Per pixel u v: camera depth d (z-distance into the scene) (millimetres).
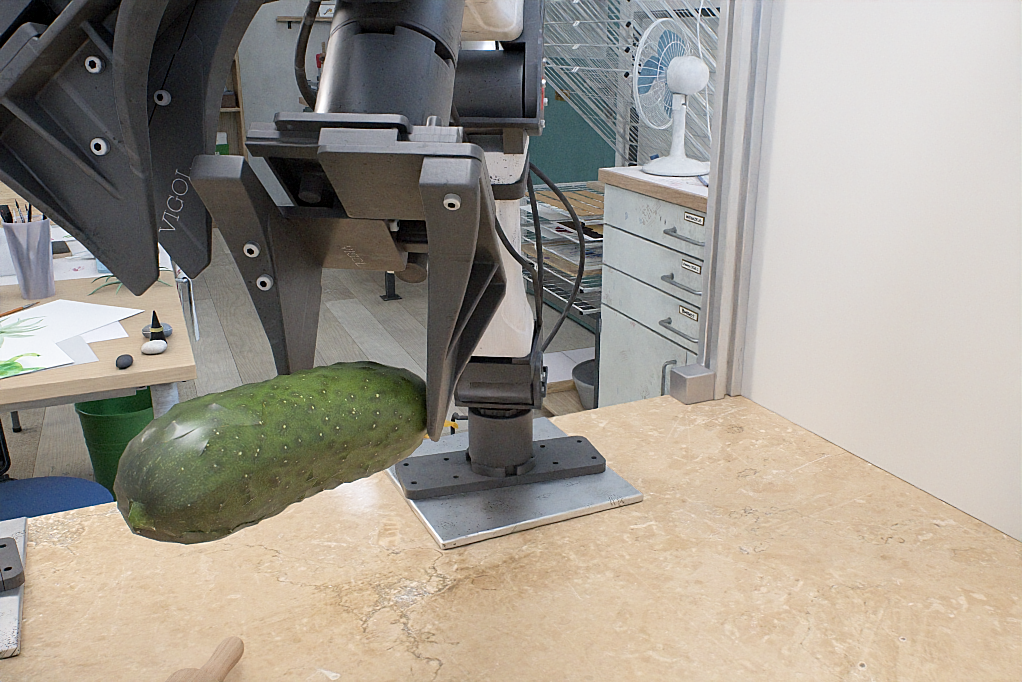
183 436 297
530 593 711
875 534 794
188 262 378
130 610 691
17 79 307
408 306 4329
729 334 1079
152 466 292
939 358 832
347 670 625
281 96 6321
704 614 685
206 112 366
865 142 876
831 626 671
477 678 617
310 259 407
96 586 722
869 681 613
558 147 4016
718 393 1086
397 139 329
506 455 856
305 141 339
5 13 309
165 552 769
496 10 579
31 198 325
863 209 890
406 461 891
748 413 1050
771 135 993
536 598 705
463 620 679
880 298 886
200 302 4402
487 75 654
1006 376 772
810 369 988
